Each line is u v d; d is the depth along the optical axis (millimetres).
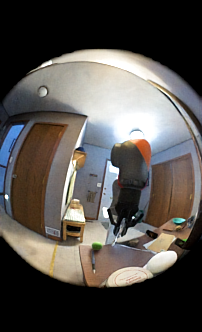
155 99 599
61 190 916
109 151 2581
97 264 98
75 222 906
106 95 790
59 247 527
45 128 984
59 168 965
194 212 467
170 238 158
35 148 882
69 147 1065
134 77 368
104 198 2210
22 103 492
